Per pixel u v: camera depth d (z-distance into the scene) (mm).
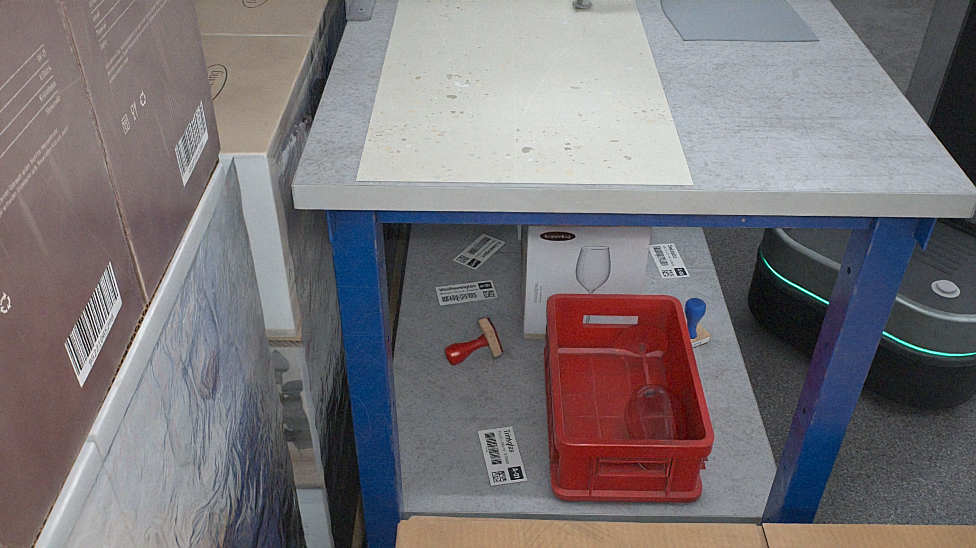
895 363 1668
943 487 1597
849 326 915
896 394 1700
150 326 569
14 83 404
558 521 1006
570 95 923
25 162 414
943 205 788
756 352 1873
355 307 909
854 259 886
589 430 1280
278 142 865
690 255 1634
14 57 403
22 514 416
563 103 909
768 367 1838
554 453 1168
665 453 1126
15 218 406
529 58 993
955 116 1700
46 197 434
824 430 1009
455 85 939
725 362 1412
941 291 1621
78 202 468
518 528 988
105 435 504
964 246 1734
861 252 869
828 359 950
